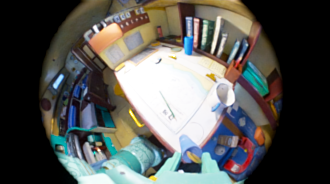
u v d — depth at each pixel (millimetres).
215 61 322
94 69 1663
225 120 451
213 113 214
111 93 1535
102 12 283
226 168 152
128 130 1018
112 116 1213
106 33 224
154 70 376
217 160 257
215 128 171
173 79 320
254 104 225
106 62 408
